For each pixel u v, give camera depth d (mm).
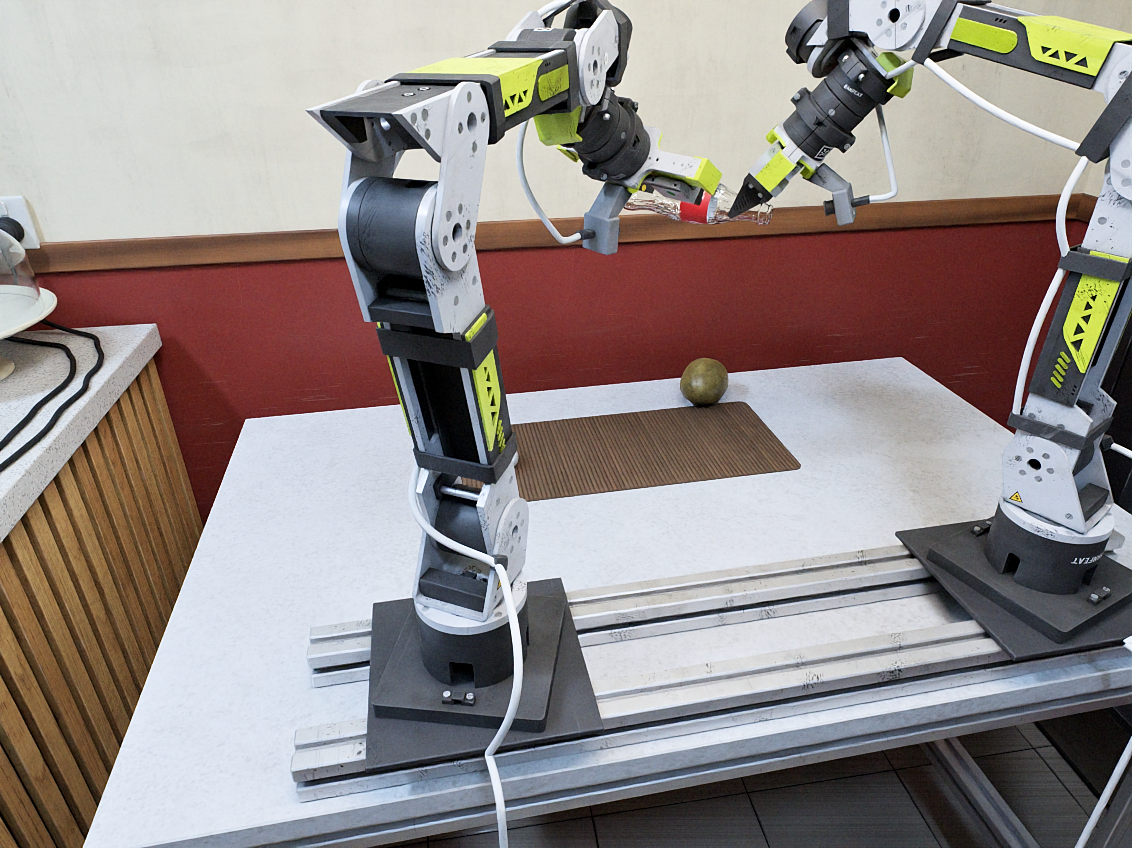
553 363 1332
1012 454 704
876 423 1134
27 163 1060
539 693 614
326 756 588
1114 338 660
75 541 918
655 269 1279
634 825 1387
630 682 650
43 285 1139
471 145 442
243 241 1146
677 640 748
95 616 950
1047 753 1513
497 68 480
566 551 873
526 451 1067
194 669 721
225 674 715
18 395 955
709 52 1130
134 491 1094
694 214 850
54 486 882
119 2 989
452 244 440
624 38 646
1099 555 698
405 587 821
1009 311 1428
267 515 941
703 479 999
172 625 773
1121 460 1305
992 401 1523
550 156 1165
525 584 630
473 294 485
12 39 990
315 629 710
